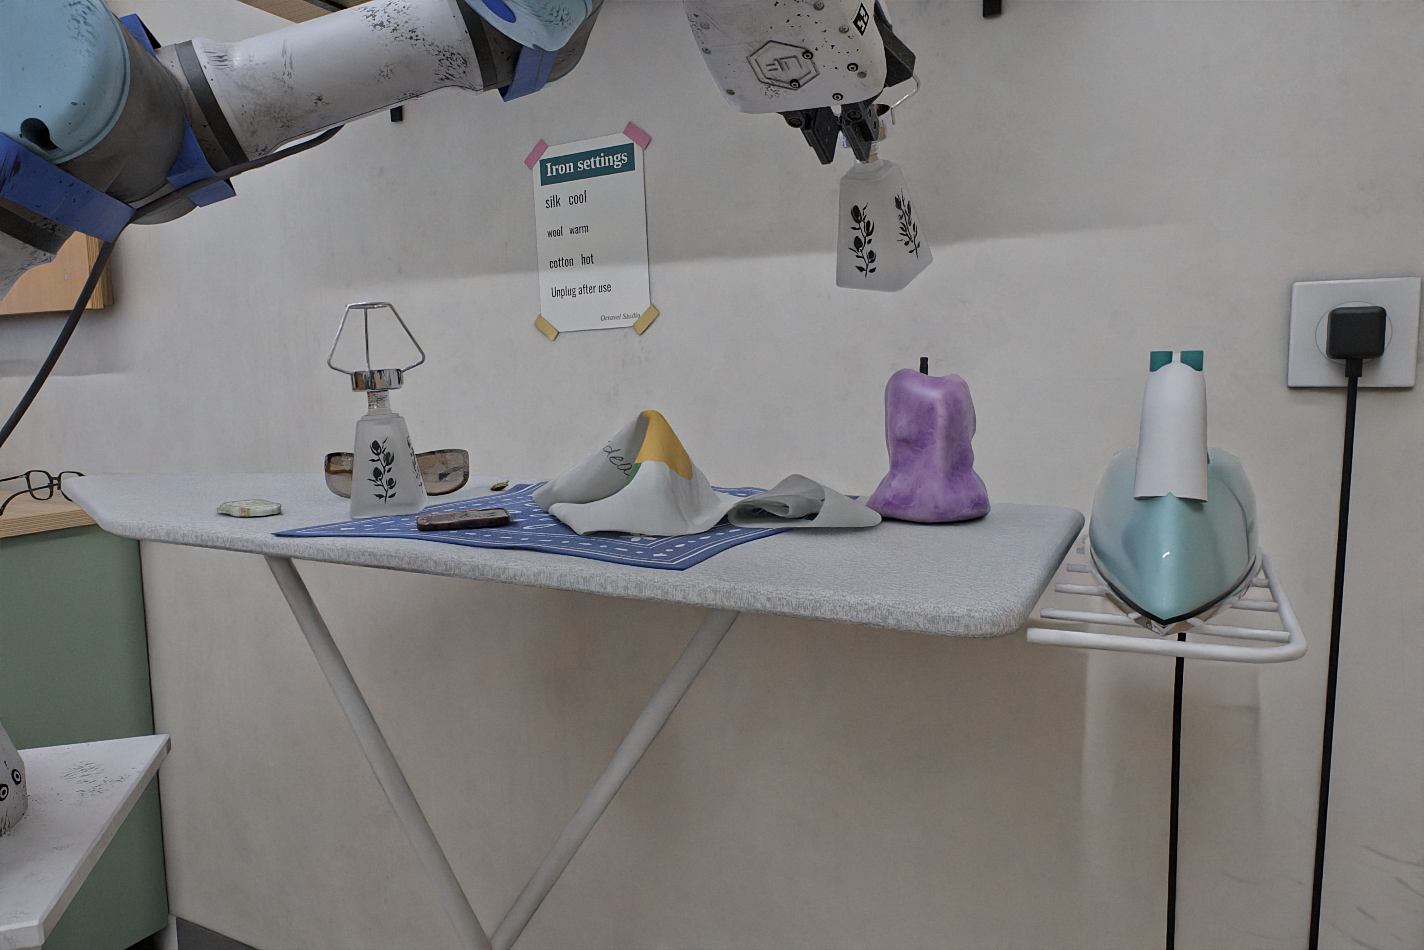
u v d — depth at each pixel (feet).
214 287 4.450
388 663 4.173
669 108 3.261
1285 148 2.456
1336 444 2.471
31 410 5.266
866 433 3.056
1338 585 2.433
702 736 3.461
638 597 1.833
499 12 1.299
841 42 1.658
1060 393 2.771
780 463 3.206
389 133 3.855
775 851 3.370
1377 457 2.433
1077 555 2.796
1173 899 2.510
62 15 1.053
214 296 4.456
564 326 3.551
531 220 3.576
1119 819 2.818
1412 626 2.436
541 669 3.777
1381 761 2.498
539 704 3.800
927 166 2.880
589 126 3.416
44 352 5.149
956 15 2.796
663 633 3.493
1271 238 2.491
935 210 2.883
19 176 1.071
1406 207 2.353
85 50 1.062
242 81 1.441
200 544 2.438
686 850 3.545
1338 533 2.427
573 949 3.850
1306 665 2.554
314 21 1.490
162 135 1.291
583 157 3.436
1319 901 2.530
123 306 4.785
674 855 3.573
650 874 3.633
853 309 3.033
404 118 3.811
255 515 2.578
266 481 3.439
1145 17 2.572
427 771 4.130
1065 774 2.877
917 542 2.095
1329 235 2.432
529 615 3.777
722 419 3.290
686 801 3.523
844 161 2.997
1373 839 2.524
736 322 3.227
